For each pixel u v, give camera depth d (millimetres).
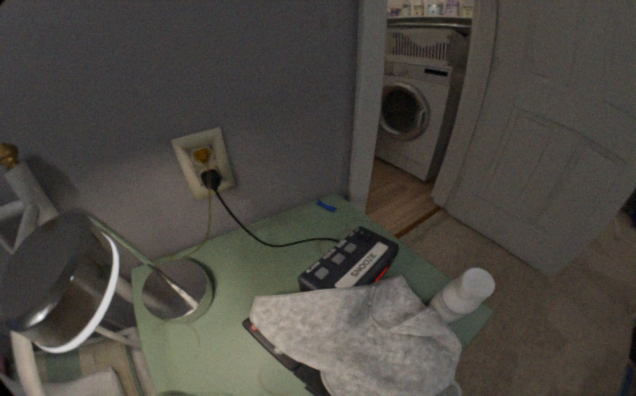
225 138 289
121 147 202
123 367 177
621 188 357
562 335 456
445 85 1080
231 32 202
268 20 214
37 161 120
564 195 618
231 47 215
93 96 145
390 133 1569
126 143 204
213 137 273
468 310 184
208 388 147
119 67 148
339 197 464
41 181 133
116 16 104
